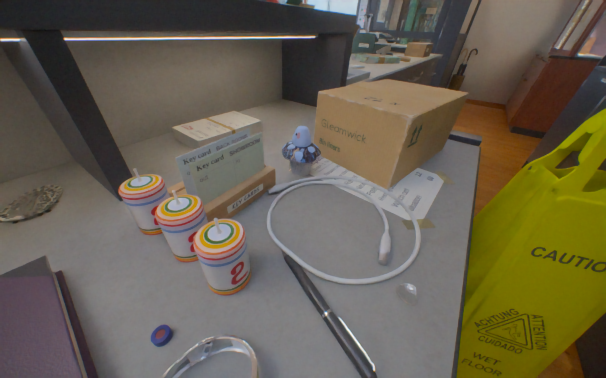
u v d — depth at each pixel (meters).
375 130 0.305
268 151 0.417
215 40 0.476
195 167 0.218
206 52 0.470
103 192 0.301
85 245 0.230
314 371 0.153
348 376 0.152
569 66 2.442
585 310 0.541
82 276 0.203
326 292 0.199
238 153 0.261
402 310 0.189
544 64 2.588
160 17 0.223
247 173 0.287
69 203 0.281
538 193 0.525
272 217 0.274
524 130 2.906
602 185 0.532
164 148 0.411
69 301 0.182
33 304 0.159
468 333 0.677
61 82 0.206
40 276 0.176
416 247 0.238
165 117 0.452
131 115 0.404
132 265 0.214
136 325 0.172
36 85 0.250
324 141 0.386
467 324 0.665
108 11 0.192
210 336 0.168
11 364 0.131
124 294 0.191
